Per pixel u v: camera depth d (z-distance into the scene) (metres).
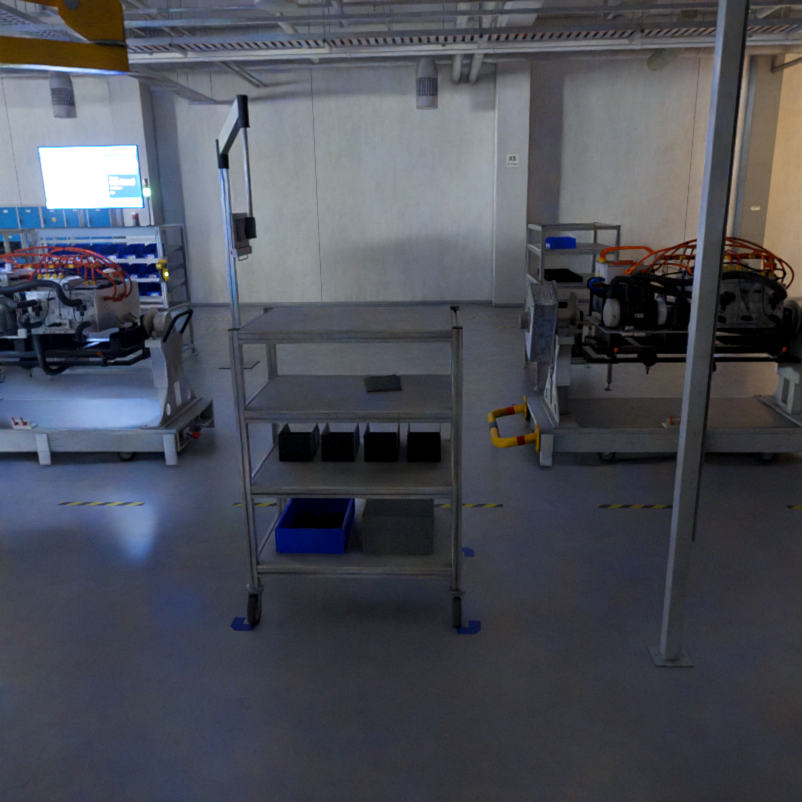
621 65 11.172
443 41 6.958
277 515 3.456
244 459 2.824
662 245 11.875
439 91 11.411
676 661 2.690
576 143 11.515
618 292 4.749
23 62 3.036
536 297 4.655
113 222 11.821
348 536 3.158
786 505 4.050
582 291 12.147
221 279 12.412
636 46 7.019
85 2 3.100
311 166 11.824
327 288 12.359
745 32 2.131
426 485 2.831
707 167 2.242
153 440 4.784
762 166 11.215
